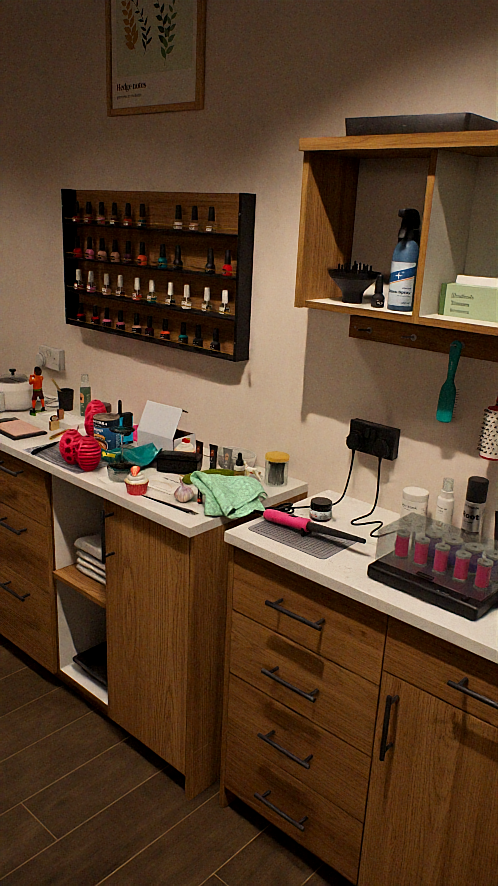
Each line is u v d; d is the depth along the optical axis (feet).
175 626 6.711
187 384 8.295
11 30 9.215
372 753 5.616
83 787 7.242
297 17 6.369
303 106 6.509
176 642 6.750
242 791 6.801
